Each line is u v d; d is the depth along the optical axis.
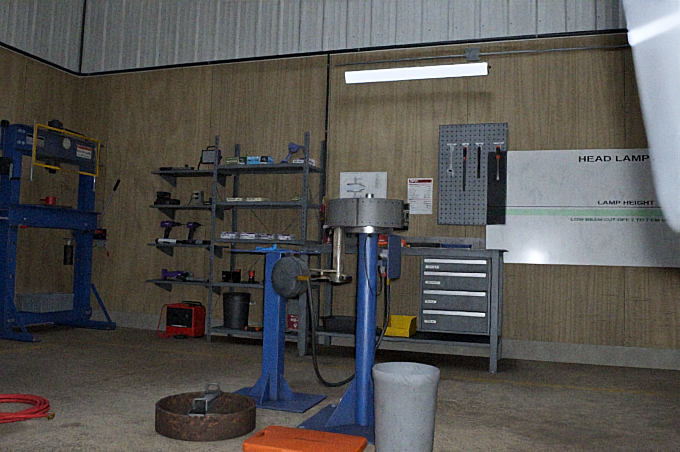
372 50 5.146
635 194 4.422
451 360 4.525
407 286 4.970
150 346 4.729
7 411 2.703
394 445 2.144
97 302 5.956
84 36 6.250
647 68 0.365
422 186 4.947
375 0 5.219
